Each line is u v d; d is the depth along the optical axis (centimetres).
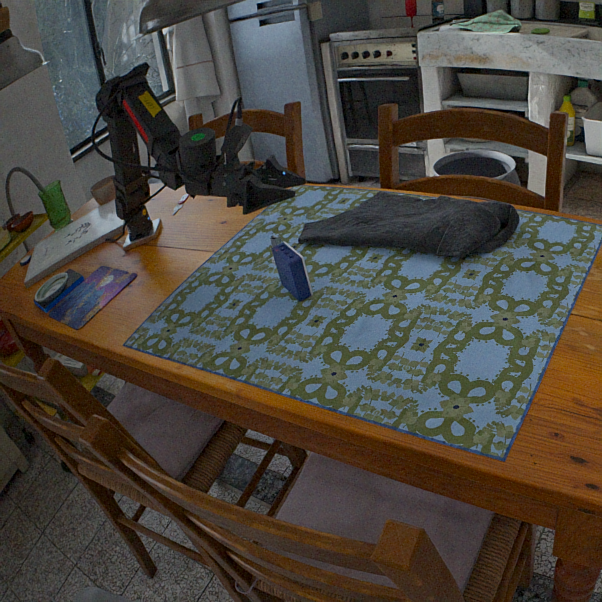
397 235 89.7
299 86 231.1
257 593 89.8
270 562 61.0
